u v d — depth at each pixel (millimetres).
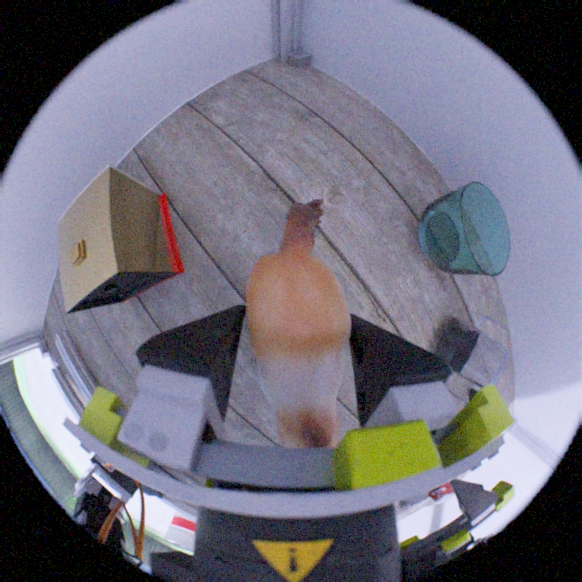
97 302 155
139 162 192
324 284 95
